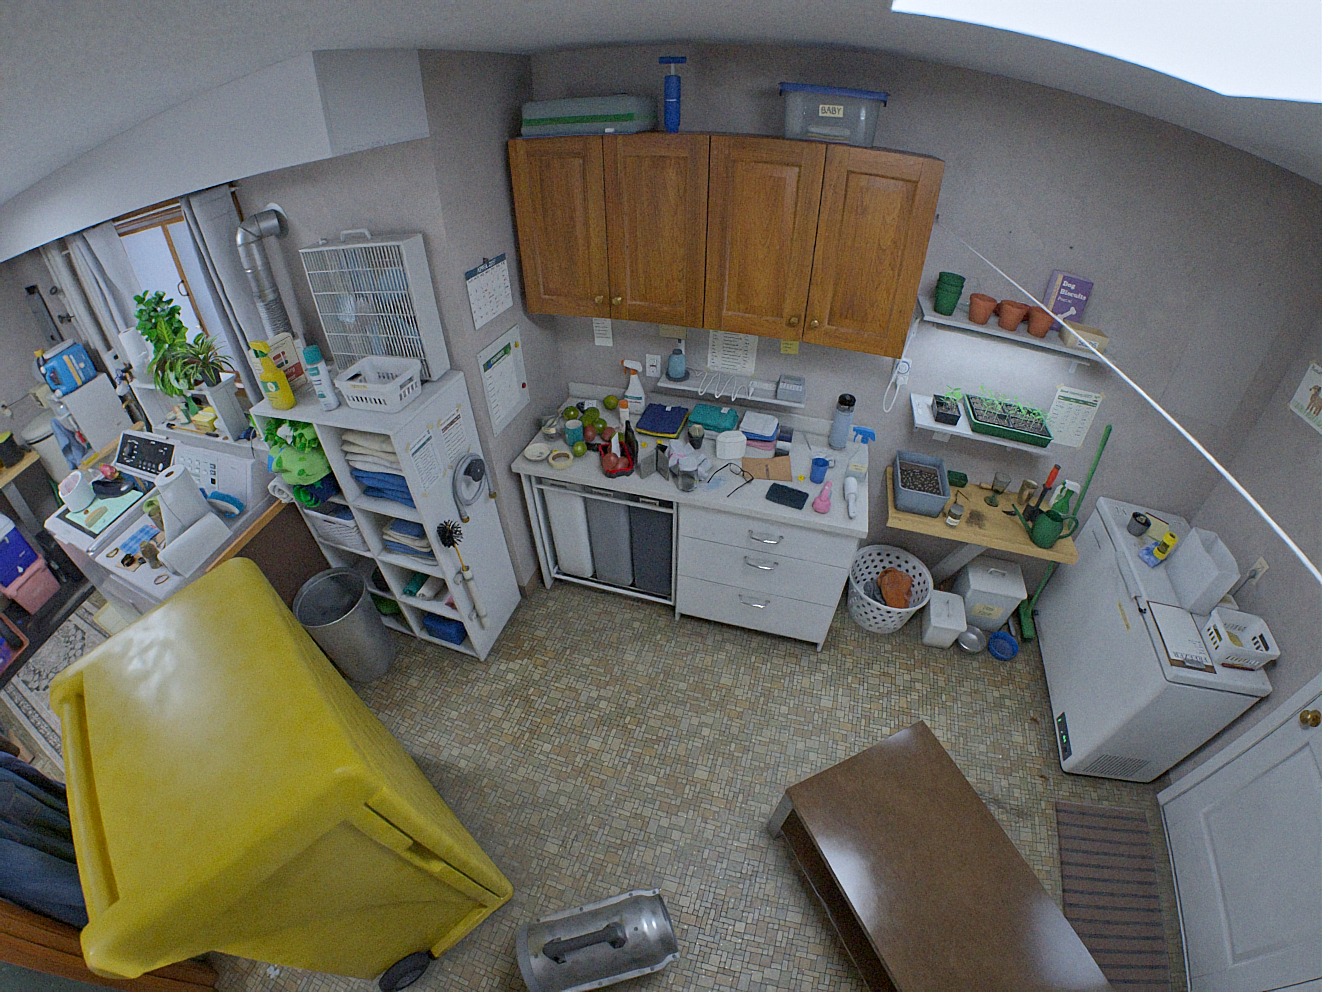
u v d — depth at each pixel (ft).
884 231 5.075
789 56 4.873
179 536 5.675
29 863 2.634
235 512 6.310
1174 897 4.984
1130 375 5.880
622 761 7.144
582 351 8.359
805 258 5.534
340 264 5.430
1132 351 5.677
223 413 7.128
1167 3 0.897
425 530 6.378
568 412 8.156
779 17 3.226
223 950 2.611
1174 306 5.095
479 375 6.518
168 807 2.451
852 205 5.010
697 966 5.180
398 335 6.284
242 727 2.908
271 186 5.201
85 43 1.201
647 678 8.152
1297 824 3.584
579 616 9.040
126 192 4.152
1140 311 5.326
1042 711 7.423
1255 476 5.418
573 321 8.038
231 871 2.345
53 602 8.731
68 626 8.268
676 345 7.843
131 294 6.895
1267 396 5.164
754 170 5.060
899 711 7.617
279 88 3.161
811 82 5.006
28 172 3.363
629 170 5.406
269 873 2.586
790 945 5.318
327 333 5.998
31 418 8.641
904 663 8.255
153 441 7.114
